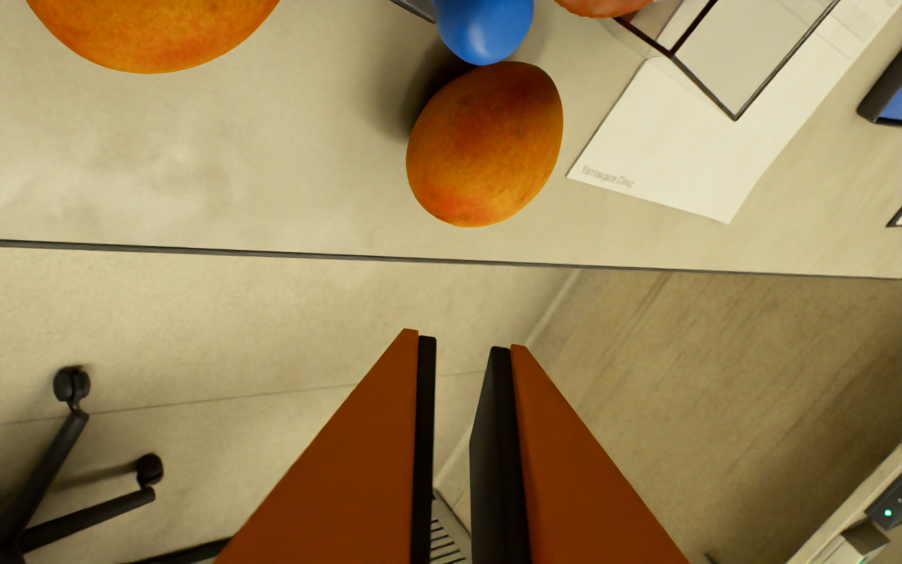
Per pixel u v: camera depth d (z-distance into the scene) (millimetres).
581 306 2545
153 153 325
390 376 83
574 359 2562
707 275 2302
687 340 2335
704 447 2304
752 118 578
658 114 508
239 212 368
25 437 1693
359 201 406
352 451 71
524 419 80
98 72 294
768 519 2199
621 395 2461
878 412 2042
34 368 1598
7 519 1642
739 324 2246
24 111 289
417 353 88
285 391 2083
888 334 2029
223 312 1786
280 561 59
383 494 67
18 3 268
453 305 2281
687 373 2335
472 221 371
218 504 2218
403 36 360
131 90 305
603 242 570
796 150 652
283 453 2247
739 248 708
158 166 330
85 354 1645
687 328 2336
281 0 316
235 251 381
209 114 329
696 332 2319
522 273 2385
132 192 331
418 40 366
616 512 70
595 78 454
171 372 1810
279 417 2136
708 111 539
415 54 370
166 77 309
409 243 449
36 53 279
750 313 2228
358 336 2116
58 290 1518
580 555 65
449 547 2697
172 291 1669
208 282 1708
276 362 1992
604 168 511
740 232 689
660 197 574
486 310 2396
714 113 545
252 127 344
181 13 230
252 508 2325
